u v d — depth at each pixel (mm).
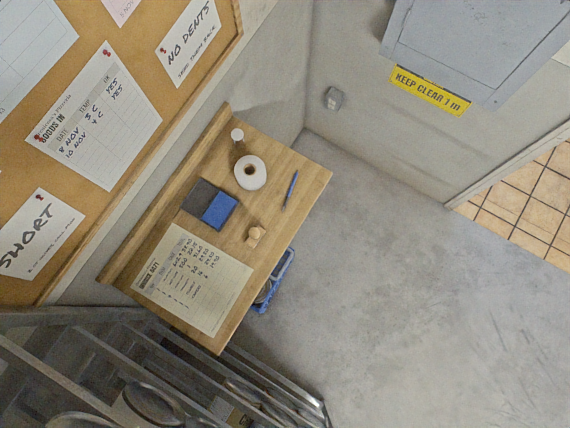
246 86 1187
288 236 1083
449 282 1972
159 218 1098
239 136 1116
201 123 1053
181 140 1004
